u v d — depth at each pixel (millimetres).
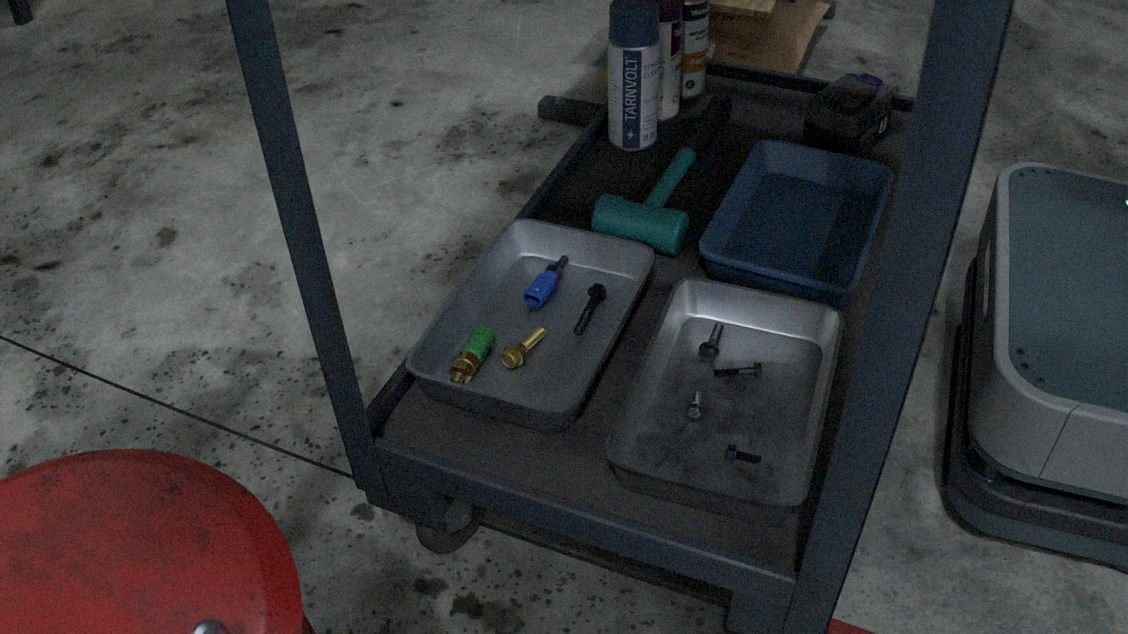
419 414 904
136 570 539
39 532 561
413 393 926
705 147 1227
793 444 853
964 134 437
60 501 583
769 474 828
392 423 897
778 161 1186
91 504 581
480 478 817
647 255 1017
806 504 806
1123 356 865
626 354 957
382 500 914
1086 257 985
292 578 554
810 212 1126
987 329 949
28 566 538
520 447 869
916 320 518
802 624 752
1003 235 1020
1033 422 845
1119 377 844
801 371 923
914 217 478
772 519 777
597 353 954
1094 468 848
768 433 864
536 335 961
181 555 551
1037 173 1114
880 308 523
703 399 900
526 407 847
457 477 824
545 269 1031
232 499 592
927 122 442
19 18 2278
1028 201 1068
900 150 1236
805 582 714
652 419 884
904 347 533
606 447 807
